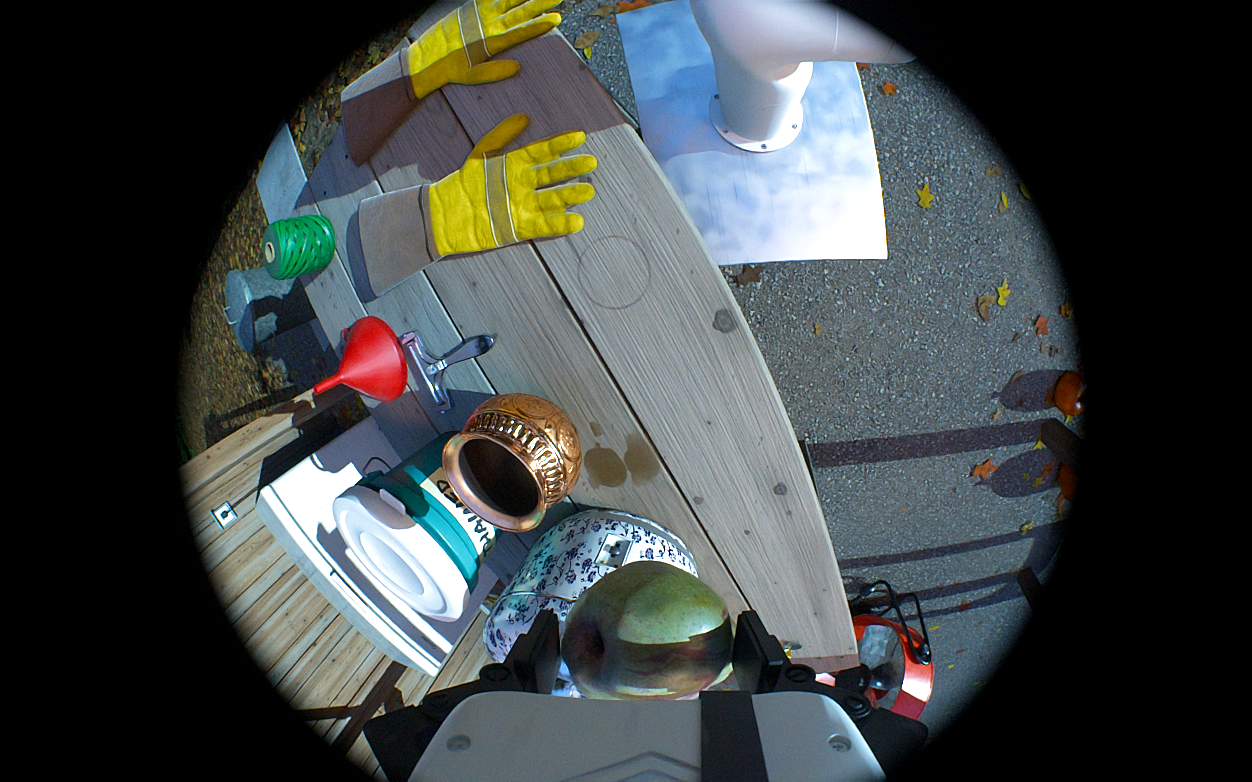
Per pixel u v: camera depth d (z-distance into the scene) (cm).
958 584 126.9
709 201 44.5
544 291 36.6
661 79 37.5
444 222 33.7
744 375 35.0
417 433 52.4
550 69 25.4
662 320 34.8
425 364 44.1
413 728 6.6
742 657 11.9
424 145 31.7
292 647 117.4
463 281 38.5
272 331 119.0
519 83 26.6
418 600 38.5
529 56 24.9
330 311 47.3
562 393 41.5
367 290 43.0
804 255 44.2
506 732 5.6
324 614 144.0
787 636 51.7
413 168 33.3
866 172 36.1
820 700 6.3
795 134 36.1
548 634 12.1
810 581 44.7
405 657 131.7
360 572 128.6
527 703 6.7
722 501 42.2
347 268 42.4
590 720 6.3
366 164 34.2
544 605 31.7
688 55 34.7
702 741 5.4
